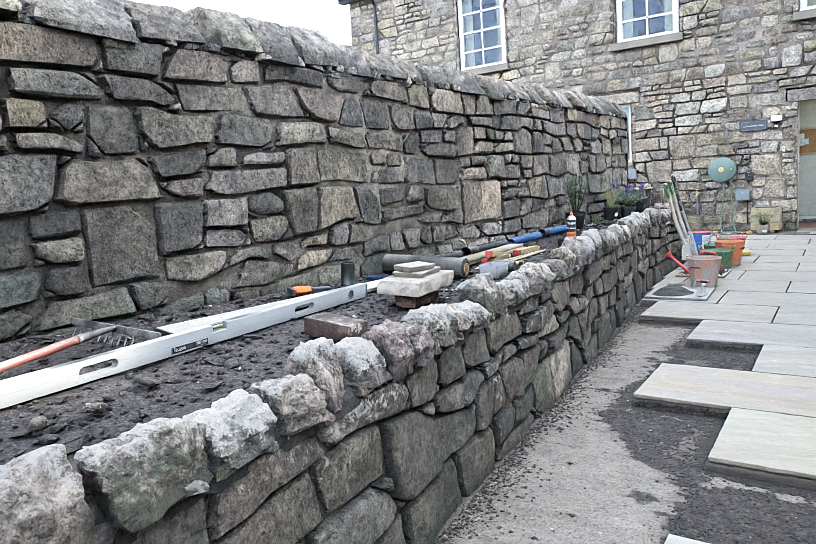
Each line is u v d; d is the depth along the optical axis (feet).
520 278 10.102
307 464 5.170
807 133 36.710
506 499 7.836
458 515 7.533
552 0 38.705
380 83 11.889
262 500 4.716
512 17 40.279
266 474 4.750
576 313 12.978
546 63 39.490
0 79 6.669
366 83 11.647
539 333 10.718
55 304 7.091
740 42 33.301
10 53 6.628
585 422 10.087
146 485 3.782
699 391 10.481
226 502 4.428
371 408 6.021
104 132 7.528
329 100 10.674
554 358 11.267
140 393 5.596
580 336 12.776
